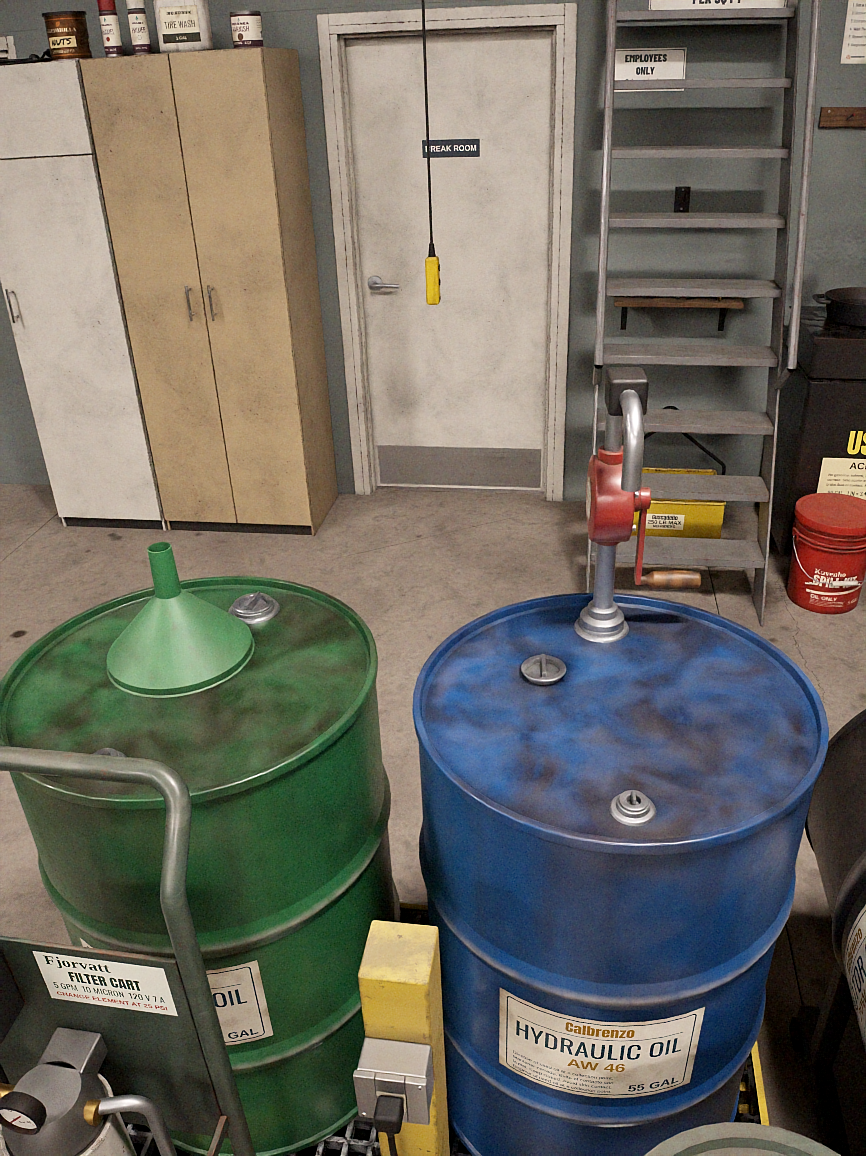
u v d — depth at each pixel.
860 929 1.348
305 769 1.230
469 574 3.714
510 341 4.050
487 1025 1.343
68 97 3.272
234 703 1.336
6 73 3.259
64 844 1.230
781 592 3.508
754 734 1.235
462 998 1.376
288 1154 1.572
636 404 1.119
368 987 0.994
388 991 0.992
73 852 1.228
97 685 1.386
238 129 3.247
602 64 3.398
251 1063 1.421
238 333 3.630
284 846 1.256
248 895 1.262
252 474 3.935
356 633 1.493
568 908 1.127
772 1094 1.785
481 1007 1.335
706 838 1.050
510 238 3.833
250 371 3.703
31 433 4.558
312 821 1.276
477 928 1.254
